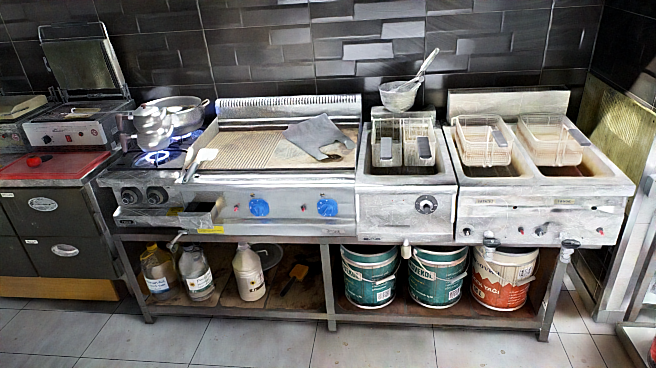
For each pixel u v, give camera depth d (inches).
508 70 87.95
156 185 75.59
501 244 71.32
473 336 82.99
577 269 91.73
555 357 77.51
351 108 86.77
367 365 79.09
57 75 95.38
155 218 80.09
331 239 75.33
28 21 95.83
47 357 86.55
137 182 75.79
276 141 84.82
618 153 74.58
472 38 85.67
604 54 79.84
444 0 82.97
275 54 92.35
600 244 66.79
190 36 92.72
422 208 68.68
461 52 87.37
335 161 74.73
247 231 76.28
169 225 80.51
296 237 76.10
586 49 84.12
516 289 78.54
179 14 90.72
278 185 70.49
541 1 80.96
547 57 85.71
